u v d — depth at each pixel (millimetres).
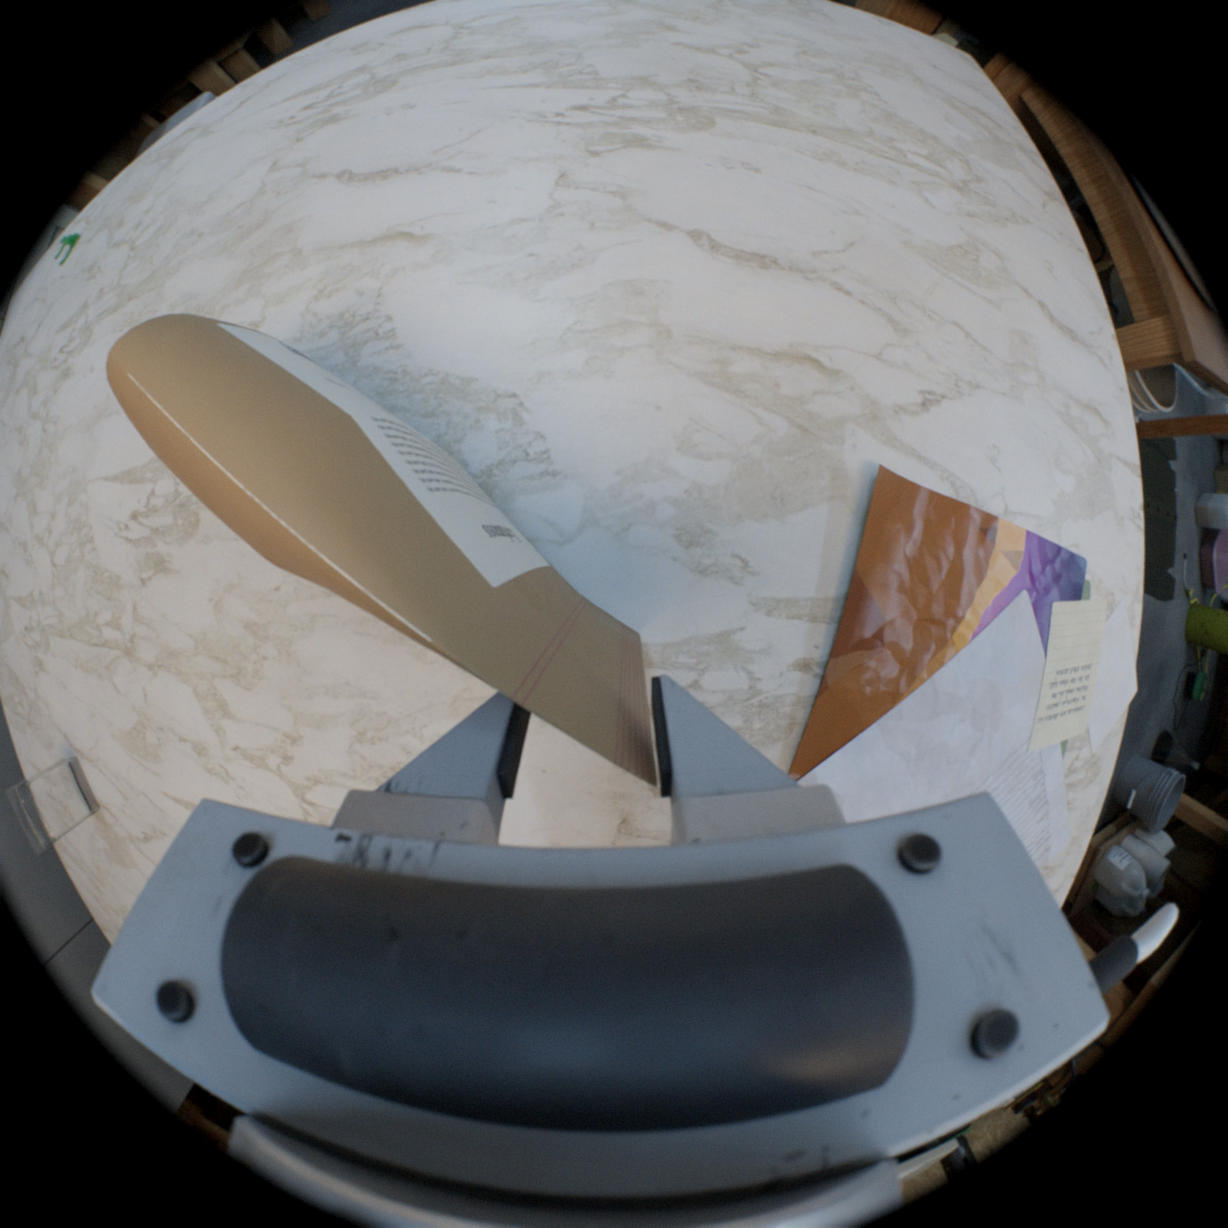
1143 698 1022
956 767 250
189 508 230
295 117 182
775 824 69
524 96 189
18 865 243
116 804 269
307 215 201
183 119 463
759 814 71
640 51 180
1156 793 832
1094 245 415
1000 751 249
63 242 174
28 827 303
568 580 236
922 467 225
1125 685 245
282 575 236
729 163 199
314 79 173
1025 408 217
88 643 245
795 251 208
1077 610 234
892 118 183
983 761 250
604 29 175
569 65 183
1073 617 235
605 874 53
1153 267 139
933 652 239
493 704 107
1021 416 218
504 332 217
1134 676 244
